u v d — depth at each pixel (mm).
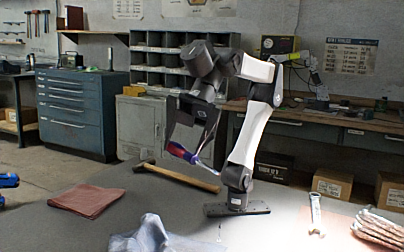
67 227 833
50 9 4172
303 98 2913
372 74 2669
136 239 719
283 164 2673
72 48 4164
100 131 3440
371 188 2728
